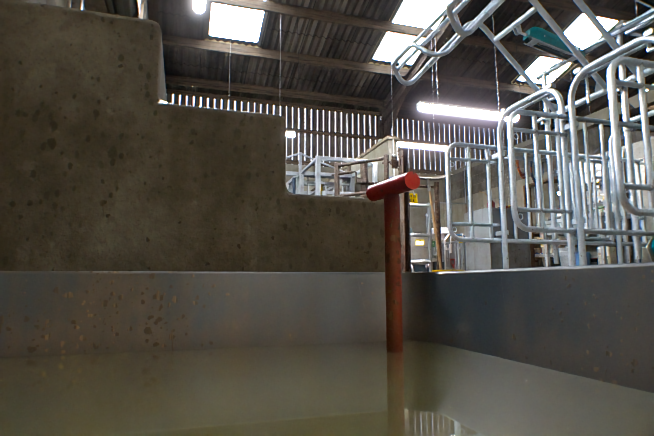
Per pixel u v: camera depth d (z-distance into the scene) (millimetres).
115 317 642
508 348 569
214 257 932
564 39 3947
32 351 607
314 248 994
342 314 736
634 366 412
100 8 3430
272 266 963
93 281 643
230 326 684
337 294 740
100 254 873
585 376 459
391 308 633
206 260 927
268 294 709
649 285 406
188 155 942
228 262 939
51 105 880
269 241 968
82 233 868
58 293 628
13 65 870
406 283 775
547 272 522
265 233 968
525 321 546
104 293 644
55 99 884
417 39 3856
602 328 447
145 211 905
